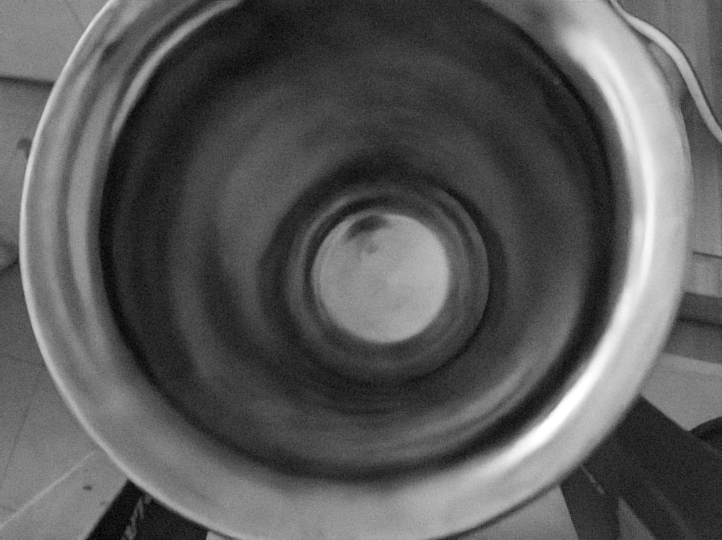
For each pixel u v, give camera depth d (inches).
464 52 3.41
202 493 2.52
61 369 2.64
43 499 2.79
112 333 2.86
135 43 2.95
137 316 3.10
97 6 45.20
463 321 5.82
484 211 5.20
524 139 3.60
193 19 3.06
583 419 2.35
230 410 3.14
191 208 3.93
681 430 2.77
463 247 5.96
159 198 3.54
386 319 6.14
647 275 2.45
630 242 2.56
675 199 2.43
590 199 2.91
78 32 48.99
